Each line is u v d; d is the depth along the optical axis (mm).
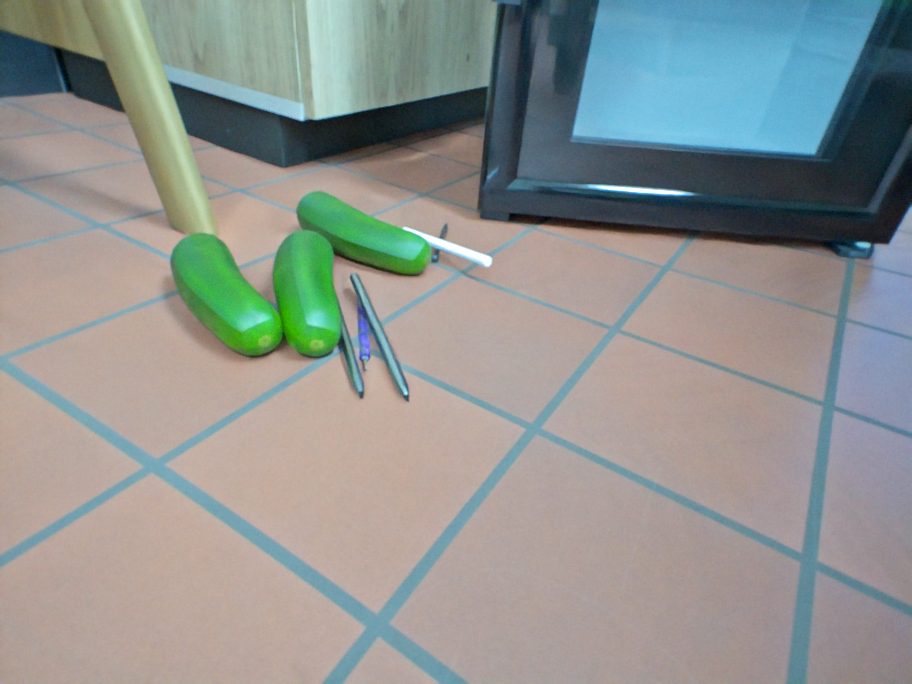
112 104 882
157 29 743
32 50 878
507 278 532
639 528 300
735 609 268
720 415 386
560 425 362
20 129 760
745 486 333
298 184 696
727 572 284
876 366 455
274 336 384
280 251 445
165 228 556
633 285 541
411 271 505
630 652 246
